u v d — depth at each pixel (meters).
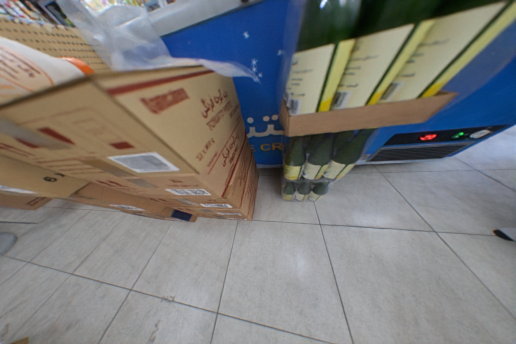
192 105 0.167
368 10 0.119
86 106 0.093
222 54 0.307
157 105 0.117
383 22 0.114
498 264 0.354
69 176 0.239
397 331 0.305
